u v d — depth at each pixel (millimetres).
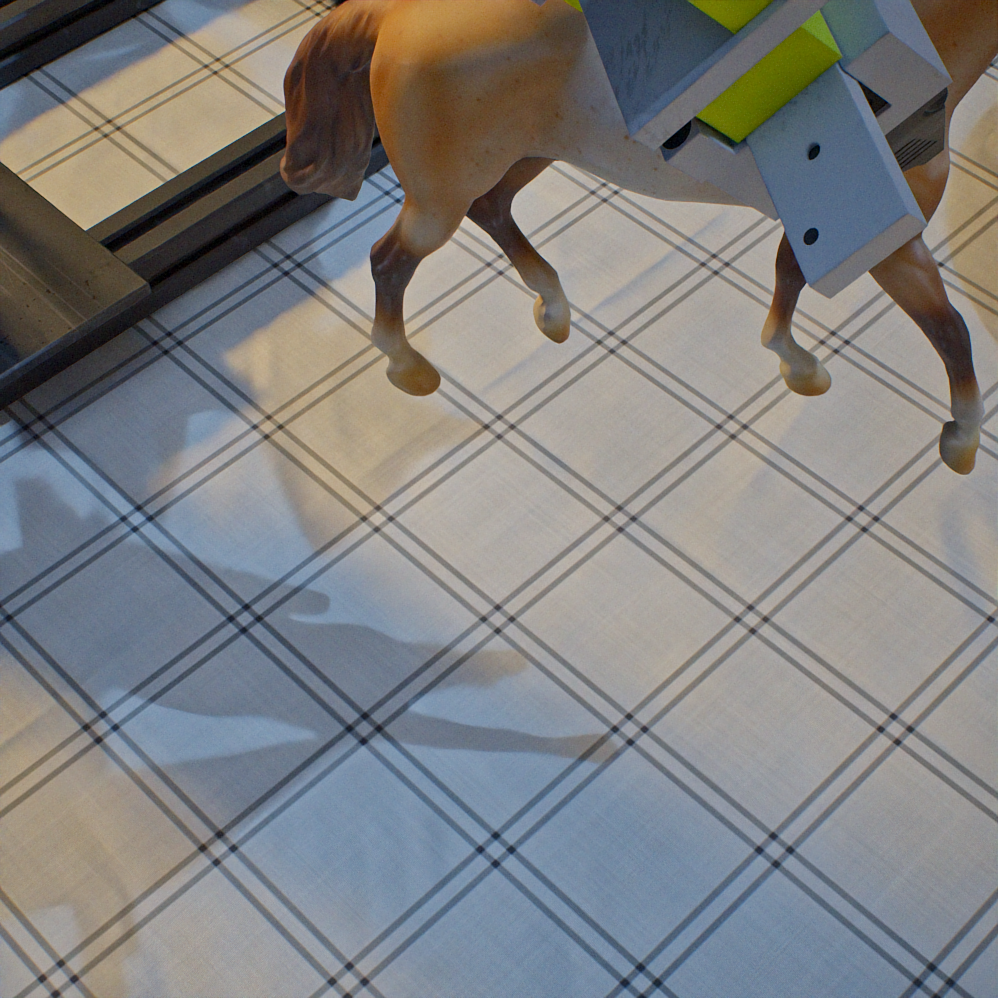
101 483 621
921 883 519
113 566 598
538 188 717
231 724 557
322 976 503
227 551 601
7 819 537
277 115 702
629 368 653
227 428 637
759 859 525
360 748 551
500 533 604
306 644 576
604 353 658
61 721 559
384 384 649
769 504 611
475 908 516
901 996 497
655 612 583
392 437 633
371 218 707
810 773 543
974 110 745
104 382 652
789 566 594
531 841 530
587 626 579
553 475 620
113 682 568
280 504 614
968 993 497
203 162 684
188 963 506
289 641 577
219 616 584
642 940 509
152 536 606
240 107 753
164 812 538
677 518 607
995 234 696
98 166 730
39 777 546
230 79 765
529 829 532
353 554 600
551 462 624
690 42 280
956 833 529
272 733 555
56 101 758
